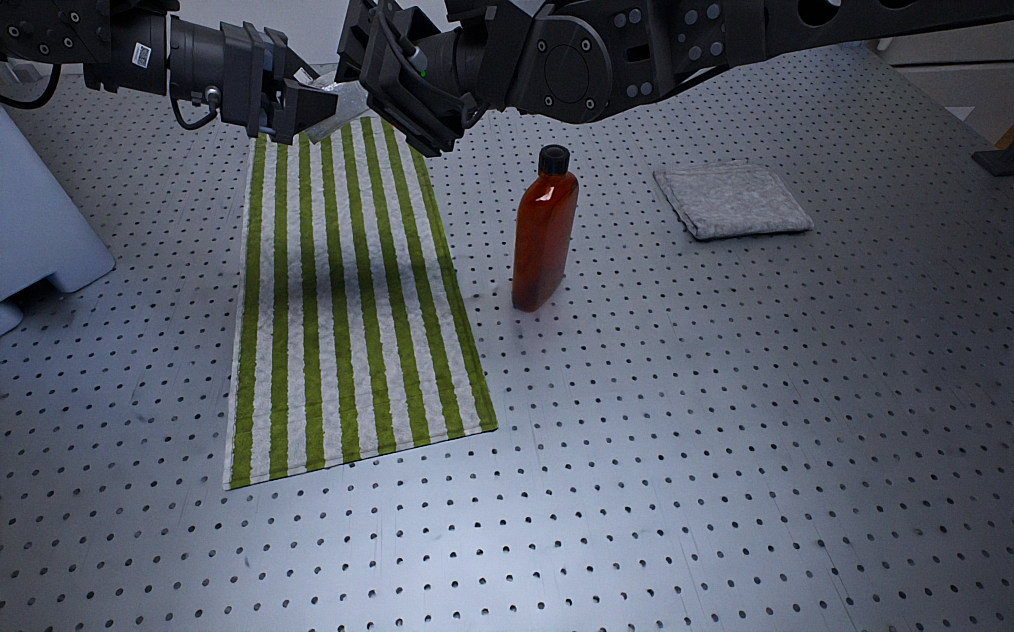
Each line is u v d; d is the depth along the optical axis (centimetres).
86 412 56.0
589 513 49.3
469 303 66.3
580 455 53.1
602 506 49.7
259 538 47.7
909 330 63.7
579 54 26.0
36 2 27.9
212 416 55.8
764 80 105.1
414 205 78.3
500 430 54.8
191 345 61.8
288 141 40.4
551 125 93.7
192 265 70.4
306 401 56.6
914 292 67.8
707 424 55.4
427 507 49.6
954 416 56.1
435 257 71.1
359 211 77.4
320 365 59.6
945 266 70.9
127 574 45.7
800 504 50.0
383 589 45.1
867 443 54.1
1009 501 50.2
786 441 54.2
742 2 21.7
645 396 57.6
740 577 45.8
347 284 67.8
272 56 39.3
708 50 24.0
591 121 29.3
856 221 76.9
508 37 28.0
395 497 50.2
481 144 89.7
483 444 53.8
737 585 45.4
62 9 29.2
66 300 66.3
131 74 35.9
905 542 47.7
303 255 71.3
